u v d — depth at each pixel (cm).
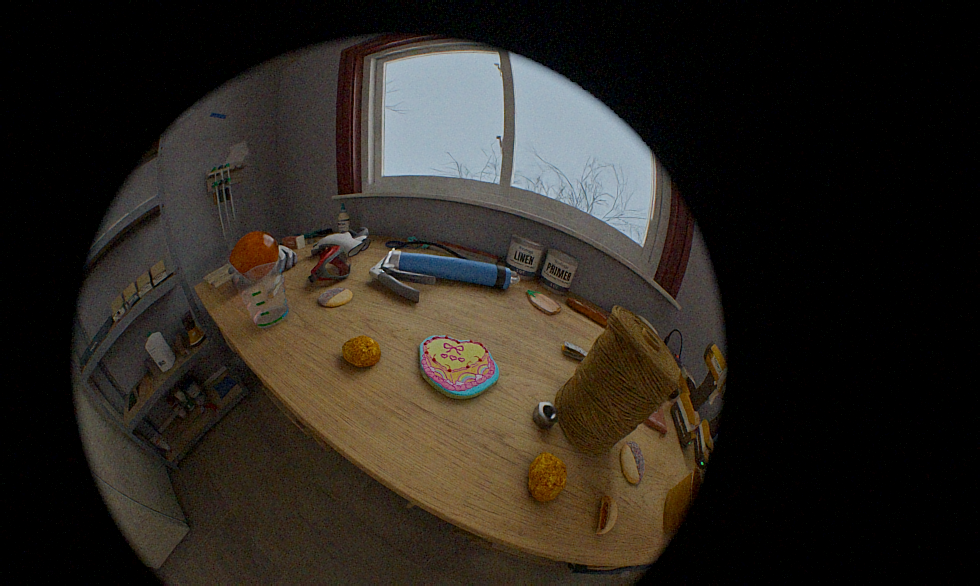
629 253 35.1
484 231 64.0
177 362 72.3
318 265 43.0
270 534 64.0
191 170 38.6
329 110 47.3
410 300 41.3
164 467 64.2
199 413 96.3
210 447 90.6
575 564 37.4
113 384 37.2
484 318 37.6
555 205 45.7
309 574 52.9
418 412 23.6
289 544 62.5
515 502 15.5
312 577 52.0
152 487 39.2
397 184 72.5
